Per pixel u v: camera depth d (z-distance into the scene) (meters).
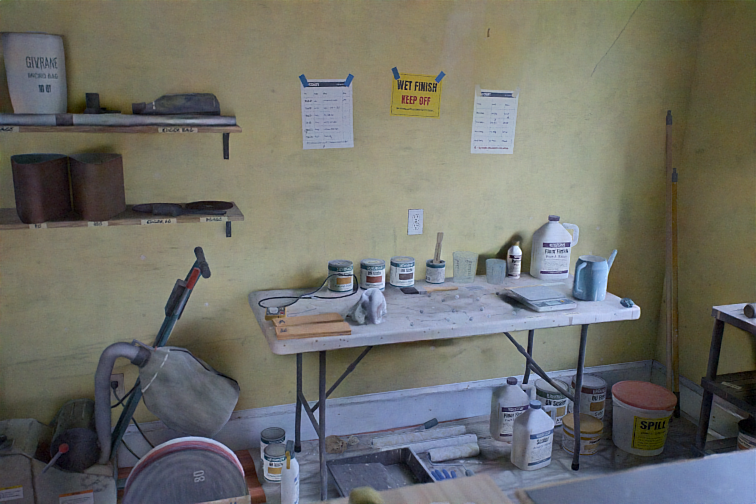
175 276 2.857
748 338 3.187
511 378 3.248
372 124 2.961
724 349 3.321
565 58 3.171
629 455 3.167
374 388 3.286
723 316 2.849
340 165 2.961
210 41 2.676
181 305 2.543
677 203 3.553
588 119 3.288
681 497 1.467
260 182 2.871
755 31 3.063
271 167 2.870
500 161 3.197
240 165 2.828
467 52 3.015
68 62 2.543
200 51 2.673
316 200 2.966
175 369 2.405
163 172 2.741
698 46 3.369
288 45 2.771
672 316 3.633
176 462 2.343
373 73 2.907
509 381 3.223
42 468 2.457
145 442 2.972
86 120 2.343
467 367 3.422
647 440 3.142
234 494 2.438
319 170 2.937
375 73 2.910
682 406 3.573
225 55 2.705
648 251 3.595
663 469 1.569
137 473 2.322
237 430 3.093
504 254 3.328
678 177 3.536
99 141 2.640
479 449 3.179
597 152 3.349
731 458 1.624
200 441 2.410
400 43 2.912
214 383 2.463
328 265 2.944
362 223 3.058
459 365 3.405
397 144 3.018
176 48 2.644
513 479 2.953
